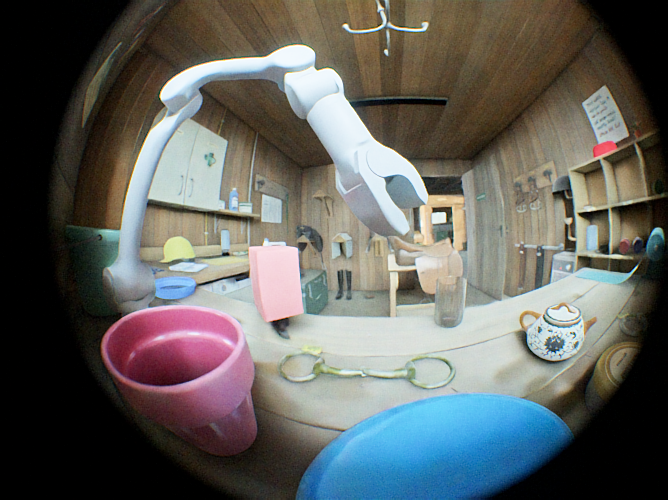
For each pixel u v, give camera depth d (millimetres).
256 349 221
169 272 524
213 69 168
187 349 93
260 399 113
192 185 899
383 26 353
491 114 1603
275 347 239
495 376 122
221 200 1364
